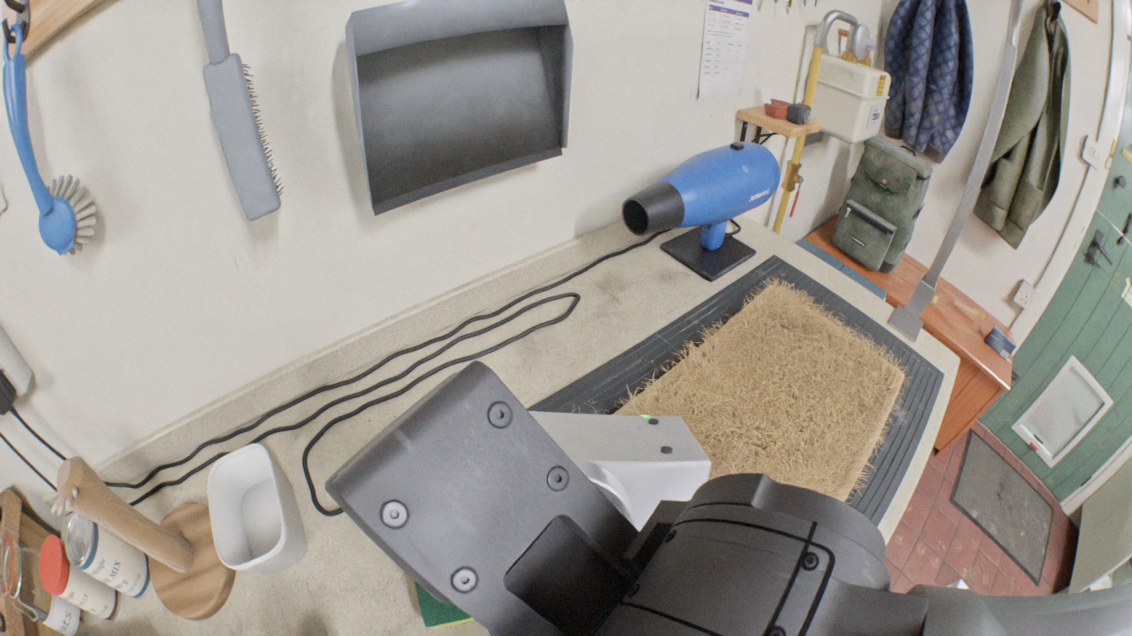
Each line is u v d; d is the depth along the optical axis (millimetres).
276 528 322
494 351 521
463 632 269
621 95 531
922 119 910
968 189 382
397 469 77
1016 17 182
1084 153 408
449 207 479
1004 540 662
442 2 271
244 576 273
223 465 322
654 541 96
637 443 195
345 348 472
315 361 453
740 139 755
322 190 370
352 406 454
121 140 199
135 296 272
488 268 569
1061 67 357
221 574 254
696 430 392
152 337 303
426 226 474
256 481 356
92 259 218
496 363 508
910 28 826
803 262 659
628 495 174
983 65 669
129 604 186
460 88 369
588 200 611
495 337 542
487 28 302
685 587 59
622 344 527
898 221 1014
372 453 78
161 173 245
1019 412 882
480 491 84
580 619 89
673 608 56
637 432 209
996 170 739
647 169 647
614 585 97
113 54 150
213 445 390
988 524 743
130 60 168
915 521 873
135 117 200
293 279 399
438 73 349
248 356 403
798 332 498
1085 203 464
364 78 311
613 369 492
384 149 354
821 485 320
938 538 796
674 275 634
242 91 219
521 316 572
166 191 257
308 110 316
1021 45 487
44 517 190
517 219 552
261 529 317
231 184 302
